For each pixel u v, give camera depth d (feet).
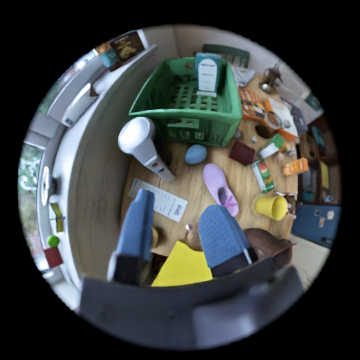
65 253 0.479
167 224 1.144
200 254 0.991
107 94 0.545
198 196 1.116
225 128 0.735
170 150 1.203
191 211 1.116
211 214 0.277
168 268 1.028
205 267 0.967
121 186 1.330
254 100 0.998
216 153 1.119
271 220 0.957
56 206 0.492
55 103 0.307
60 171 0.530
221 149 1.113
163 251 1.127
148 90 0.802
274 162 0.991
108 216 1.128
